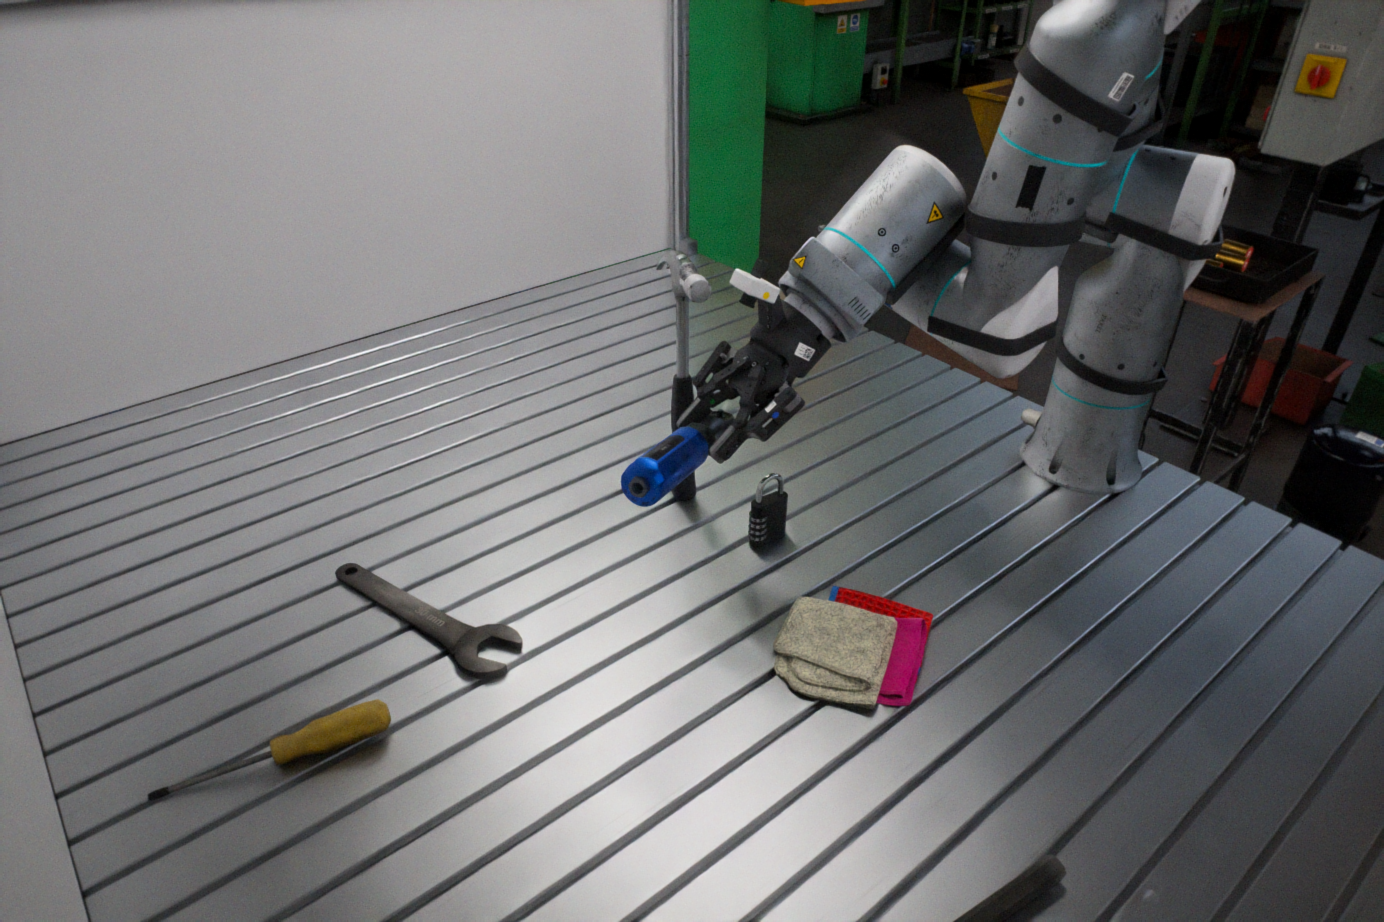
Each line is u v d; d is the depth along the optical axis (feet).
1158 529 3.715
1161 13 2.390
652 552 3.587
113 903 2.370
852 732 2.853
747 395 3.009
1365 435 7.424
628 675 3.050
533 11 4.978
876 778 2.710
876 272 2.950
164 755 2.767
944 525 3.735
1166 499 3.888
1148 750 2.841
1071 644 3.175
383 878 2.438
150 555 3.560
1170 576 3.472
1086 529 3.714
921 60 22.527
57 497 3.880
